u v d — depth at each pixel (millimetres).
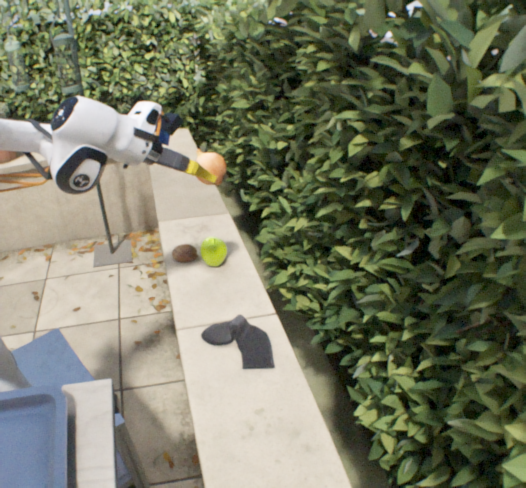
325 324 1170
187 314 1012
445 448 676
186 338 946
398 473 758
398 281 976
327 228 1071
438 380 741
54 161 666
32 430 397
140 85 2349
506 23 397
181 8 1968
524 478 383
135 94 2336
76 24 1921
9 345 1697
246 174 1821
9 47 1416
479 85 415
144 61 2232
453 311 699
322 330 1197
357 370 969
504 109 381
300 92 971
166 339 1701
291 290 1314
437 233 658
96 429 404
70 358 1075
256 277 1119
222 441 733
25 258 2229
